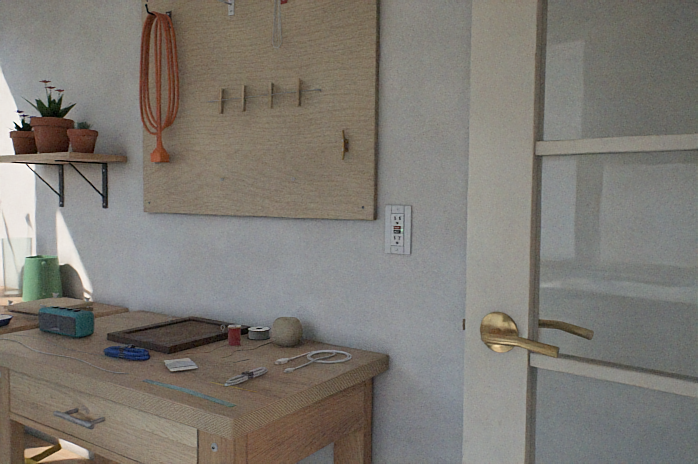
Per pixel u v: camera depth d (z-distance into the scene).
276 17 1.591
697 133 0.805
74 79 2.137
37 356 1.408
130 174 1.984
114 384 1.210
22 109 2.335
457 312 1.353
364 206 1.461
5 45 2.384
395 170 1.427
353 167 1.474
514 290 0.966
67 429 1.381
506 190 0.969
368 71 1.439
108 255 2.068
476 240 1.005
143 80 1.824
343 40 1.476
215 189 1.744
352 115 1.470
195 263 1.827
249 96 1.629
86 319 1.591
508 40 0.958
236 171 1.694
